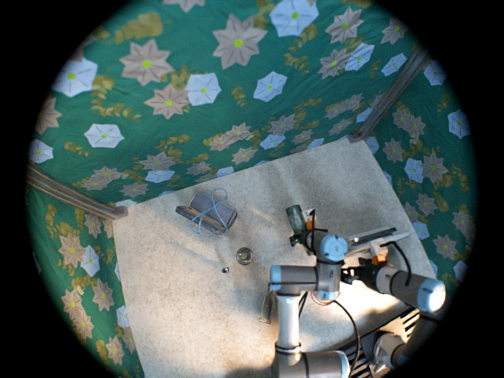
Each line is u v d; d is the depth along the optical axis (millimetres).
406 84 618
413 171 729
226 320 684
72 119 371
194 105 475
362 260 586
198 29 318
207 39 341
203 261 753
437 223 679
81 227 603
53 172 475
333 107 682
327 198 845
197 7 283
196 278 731
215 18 310
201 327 674
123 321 640
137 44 302
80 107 357
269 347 655
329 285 472
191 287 720
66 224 538
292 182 868
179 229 792
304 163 900
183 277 731
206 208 776
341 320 685
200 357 639
